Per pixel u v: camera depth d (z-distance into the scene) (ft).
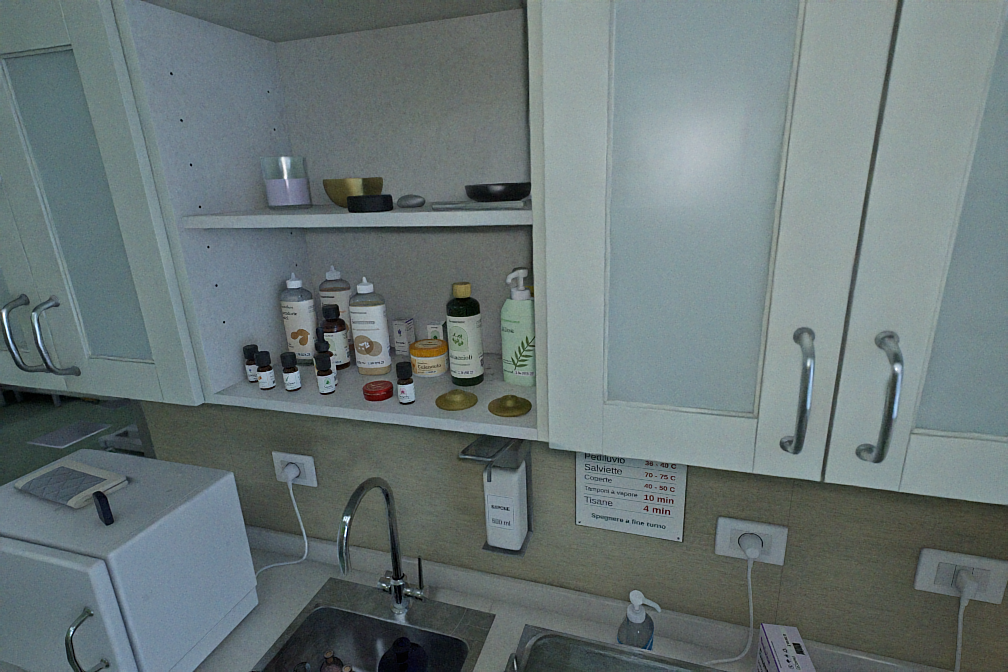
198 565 3.469
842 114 1.633
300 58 3.211
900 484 1.898
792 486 3.119
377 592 4.131
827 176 1.691
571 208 1.966
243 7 2.576
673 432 2.101
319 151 3.355
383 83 3.097
